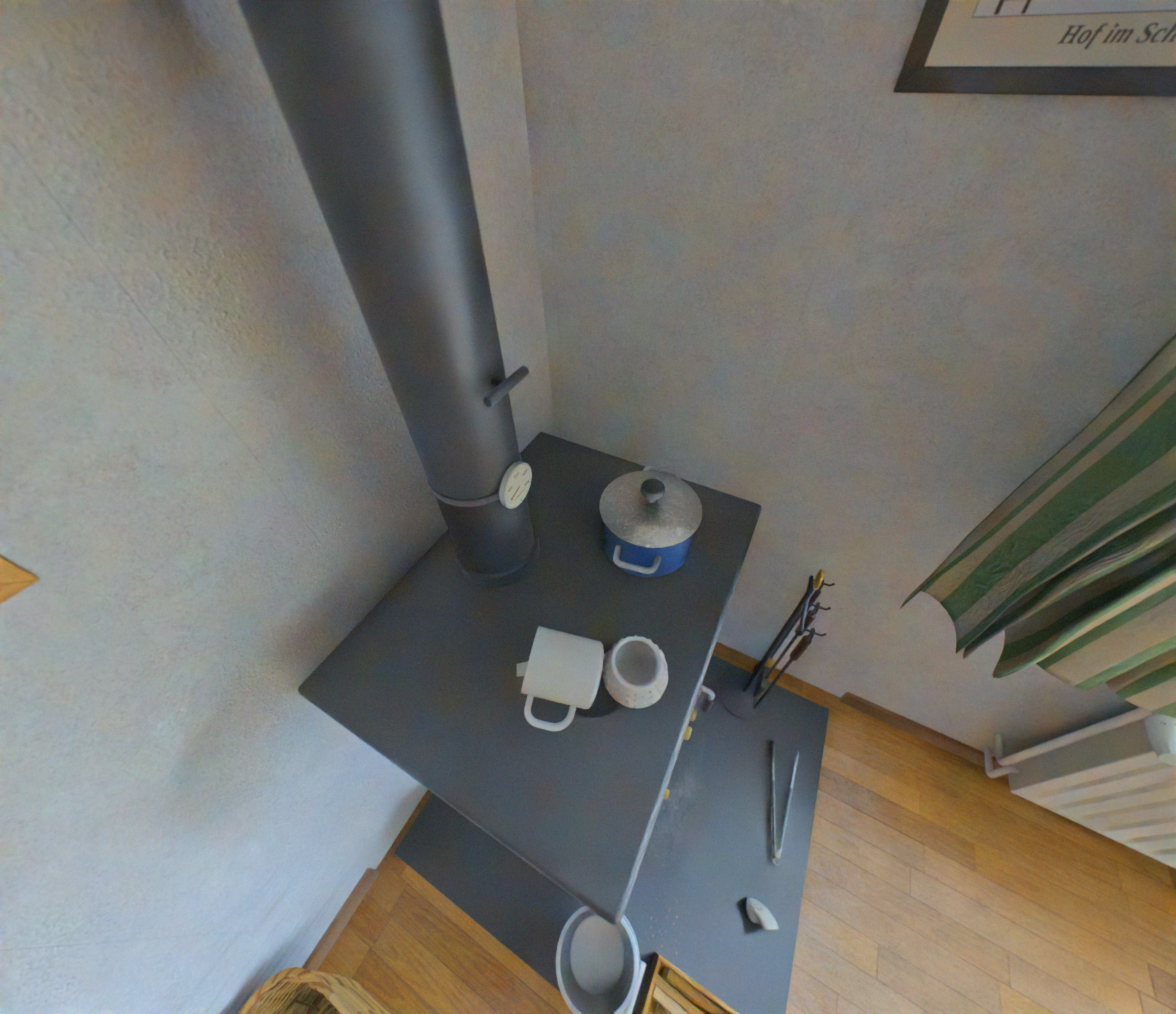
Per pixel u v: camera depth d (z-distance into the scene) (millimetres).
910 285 697
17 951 522
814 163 657
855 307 752
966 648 777
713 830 1282
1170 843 1040
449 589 714
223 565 587
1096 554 583
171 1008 756
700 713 1503
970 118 558
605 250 895
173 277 447
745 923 1148
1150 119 497
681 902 1178
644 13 638
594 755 546
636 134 740
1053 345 662
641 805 510
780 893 1186
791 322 816
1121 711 1024
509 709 585
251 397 549
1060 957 1097
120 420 447
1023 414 737
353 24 266
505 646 646
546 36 711
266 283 523
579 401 1205
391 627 670
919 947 1114
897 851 1244
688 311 895
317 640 775
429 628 668
